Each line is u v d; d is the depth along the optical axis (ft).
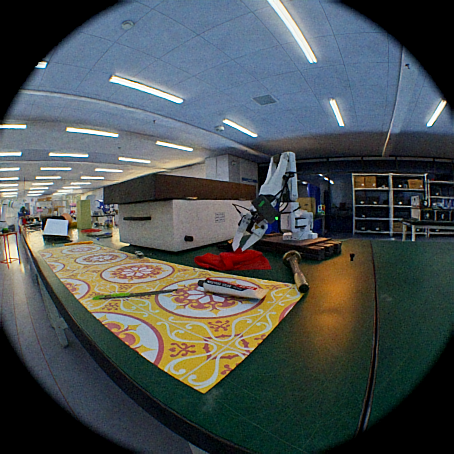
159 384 0.452
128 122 12.150
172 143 18.175
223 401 0.403
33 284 6.879
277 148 20.946
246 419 0.339
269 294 1.101
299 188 30.649
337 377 0.437
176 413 0.352
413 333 0.515
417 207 5.239
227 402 0.400
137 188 2.072
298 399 0.387
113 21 3.552
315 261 1.718
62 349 3.394
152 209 2.273
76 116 9.422
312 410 0.339
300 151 21.788
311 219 2.202
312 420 0.306
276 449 0.240
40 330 3.815
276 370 0.517
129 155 20.590
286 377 0.480
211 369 0.532
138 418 2.125
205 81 8.403
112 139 14.873
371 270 1.321
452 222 4.256
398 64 4.854
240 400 0.406
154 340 0.671
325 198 28.854
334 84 7.915
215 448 0.291
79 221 5.587
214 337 0.712
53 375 2.446
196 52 6.130
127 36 4.489
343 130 14.106
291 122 13.641
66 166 20.462
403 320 0.622
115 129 12.923
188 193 2.254
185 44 5.565
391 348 0.486
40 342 3.317
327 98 9.485
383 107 9.016
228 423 0.328
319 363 0.518
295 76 7.765
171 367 0.530
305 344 0.632
